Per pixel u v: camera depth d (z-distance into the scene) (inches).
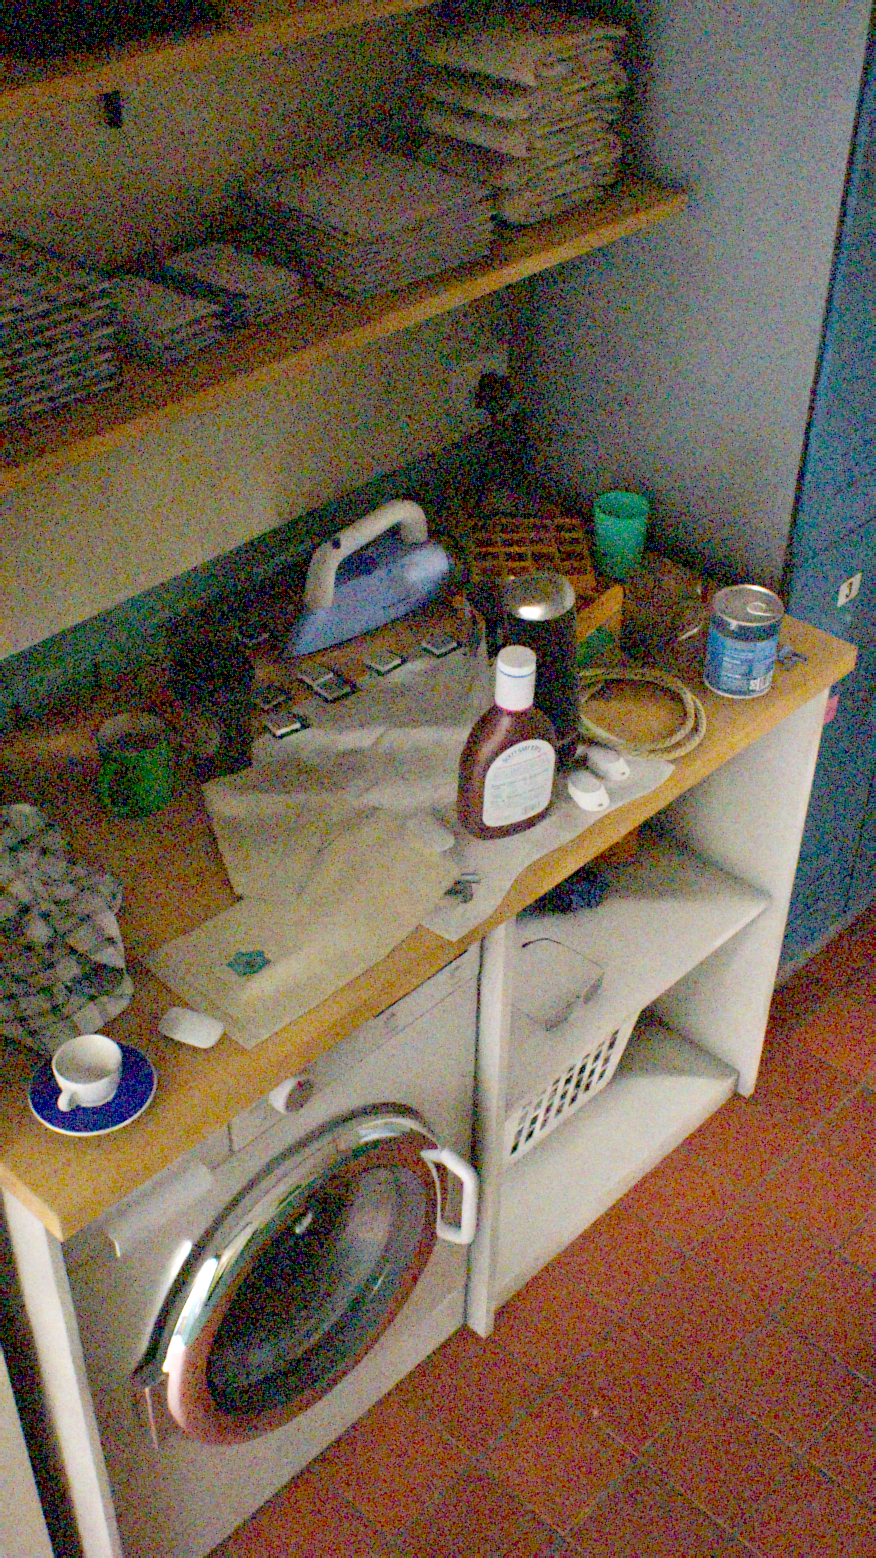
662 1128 108.66
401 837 77.69
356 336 71.86
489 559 93.54
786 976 121.35
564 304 95.08
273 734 83.63
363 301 73.78
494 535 95.08
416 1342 95.37
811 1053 116.58
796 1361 98.34
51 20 57.51
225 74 75.92
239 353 69.67
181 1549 85.96
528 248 78.59
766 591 86.67
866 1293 101.91
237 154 78.38
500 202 80.28
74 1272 68.38
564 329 95.91
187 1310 73.88
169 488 84.53
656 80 84.45
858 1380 97.48
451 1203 90.59
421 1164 81.98
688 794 103.83
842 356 86.11
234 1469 86.09
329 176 77.54
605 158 82.60
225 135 77.41
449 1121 86.20
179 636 89.72
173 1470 81.54
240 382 68.24
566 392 97.96
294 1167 75.39
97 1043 65.80
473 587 83.51
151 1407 75.07
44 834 77.38
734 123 82.54
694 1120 110.26
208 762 79.87
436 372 95.18
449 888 75.31
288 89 78.85
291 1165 75.45
